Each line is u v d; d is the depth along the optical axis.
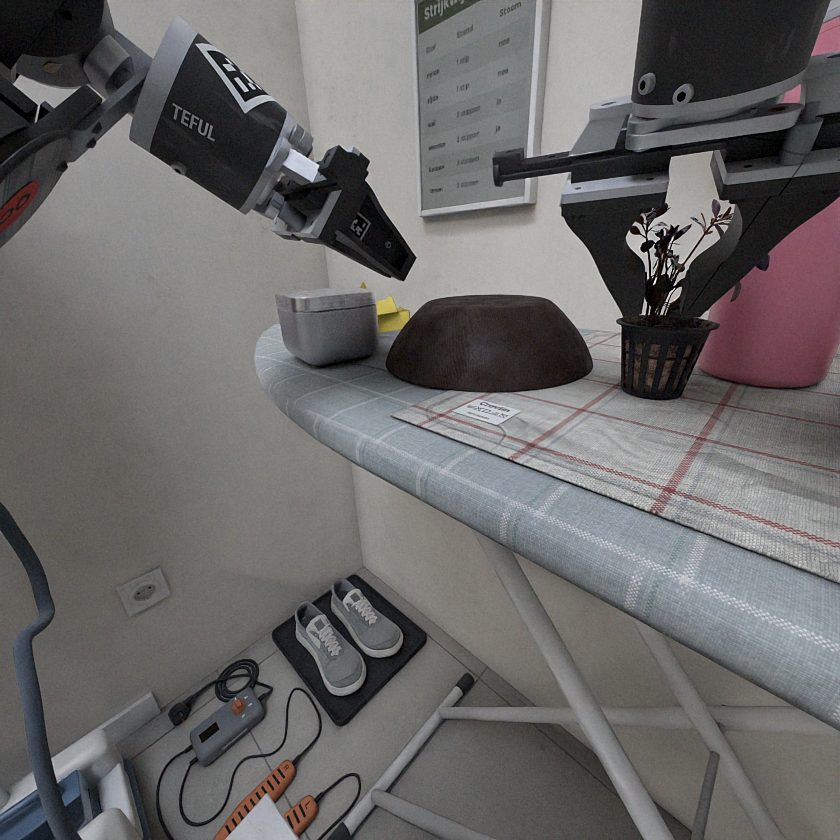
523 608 0.324
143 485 0.774
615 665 0.703
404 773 0.792
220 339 0.810
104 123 0.161
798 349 0.233
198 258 0.744
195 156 0.176
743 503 0.141
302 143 0.188
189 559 0.880
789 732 0.363
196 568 0.897
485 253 0.631
